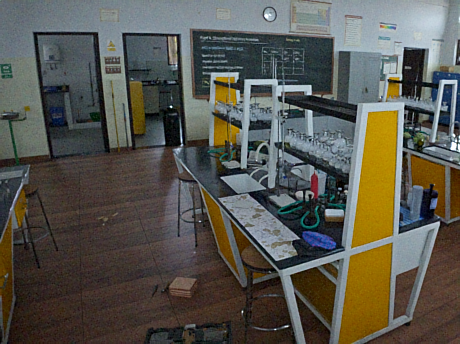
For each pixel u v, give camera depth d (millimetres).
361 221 2042
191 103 7057
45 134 5823
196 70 6931
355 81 8473
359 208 2008
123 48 6271
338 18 8325
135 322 2461
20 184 2652
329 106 2450
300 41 7954
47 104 8232
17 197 2542
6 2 5038
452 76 9878
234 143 4153
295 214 2406
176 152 3696
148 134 7955
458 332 2521
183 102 7054
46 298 2602
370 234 2110
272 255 1901
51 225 3719
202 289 2882
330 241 2022
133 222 3921
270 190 2784
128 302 2658
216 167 3282
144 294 2766
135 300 2688
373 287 2254
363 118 1849
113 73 6159
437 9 9924
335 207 2491
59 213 4006
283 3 7525
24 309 2455
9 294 2295
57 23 5508
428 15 9799
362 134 1873
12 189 2544
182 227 3879
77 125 8205
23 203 2643
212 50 6994
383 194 2082
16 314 2394
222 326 2304
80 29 5715
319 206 2424
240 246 2775
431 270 3290
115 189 4804
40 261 3063
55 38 7976
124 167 5707
